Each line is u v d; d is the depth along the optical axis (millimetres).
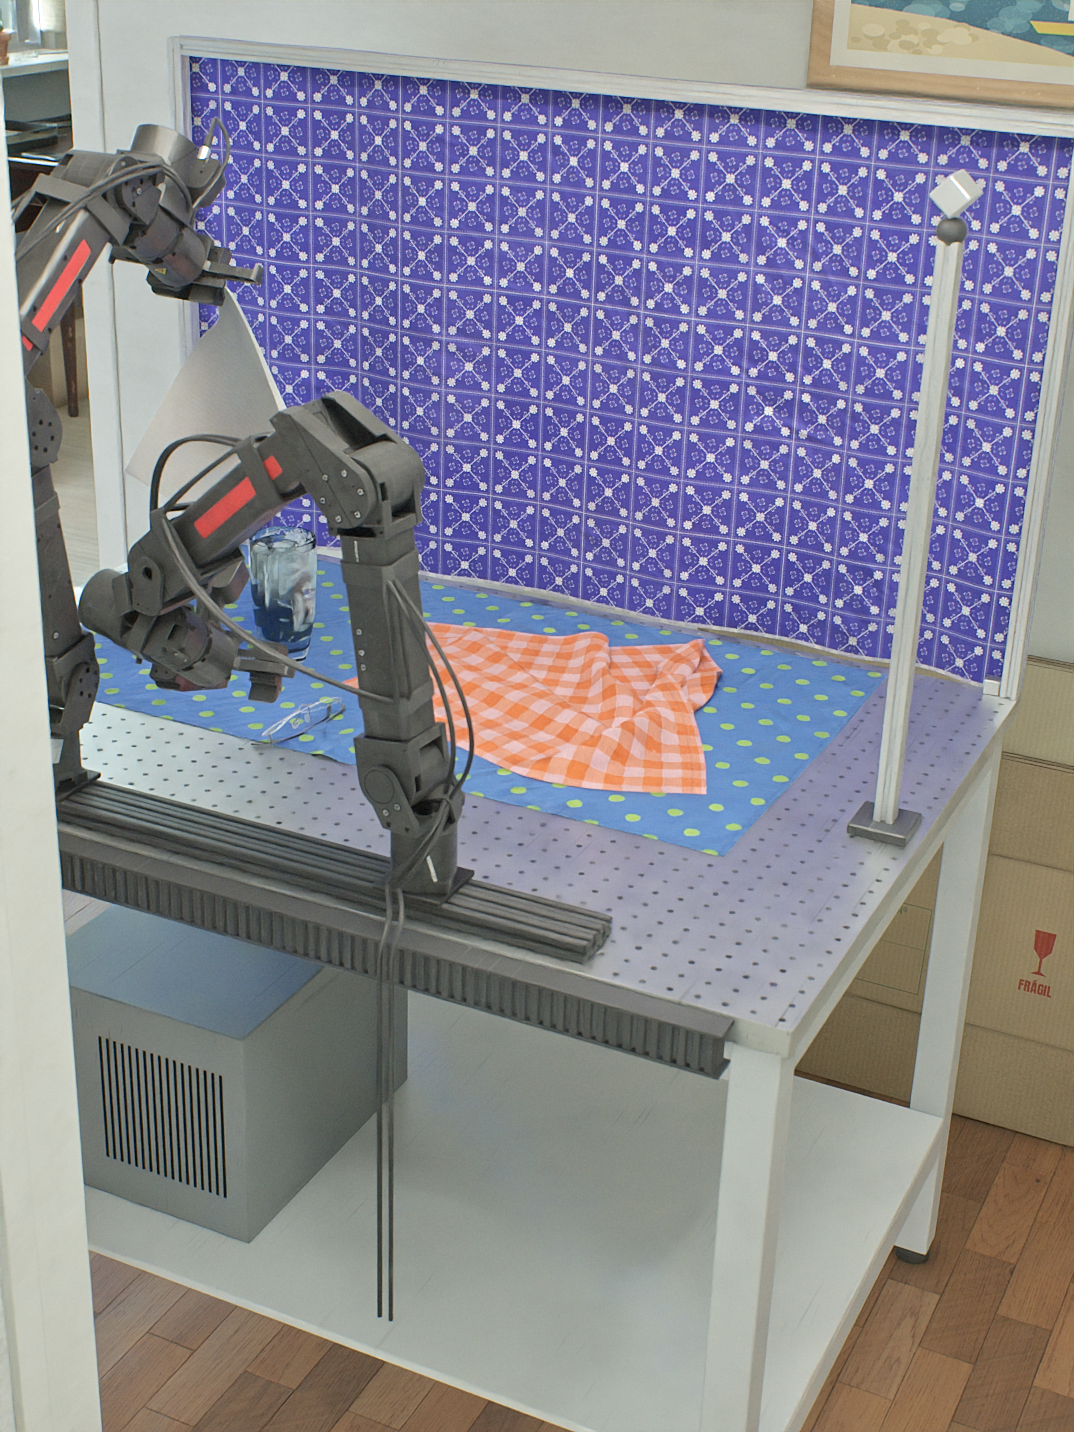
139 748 2145
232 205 2594
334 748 2148
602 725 2175
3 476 1437
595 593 2560
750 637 2960
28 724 1522
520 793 2073
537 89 2357
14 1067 1577
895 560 2371
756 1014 1707
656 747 2172
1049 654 2807
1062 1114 2872
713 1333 1855
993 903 2858
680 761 2148
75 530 5144
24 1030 1598
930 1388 2430
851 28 2611
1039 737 2807
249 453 1747
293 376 2638
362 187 2505
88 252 1862
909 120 2147
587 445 2491
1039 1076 2876
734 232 2311
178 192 1956
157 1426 2336
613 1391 2080
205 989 2252
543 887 1896
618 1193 2377
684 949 1801
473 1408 2377
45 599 1910
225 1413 2358
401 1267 2246
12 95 6369
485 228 2447
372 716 1782
